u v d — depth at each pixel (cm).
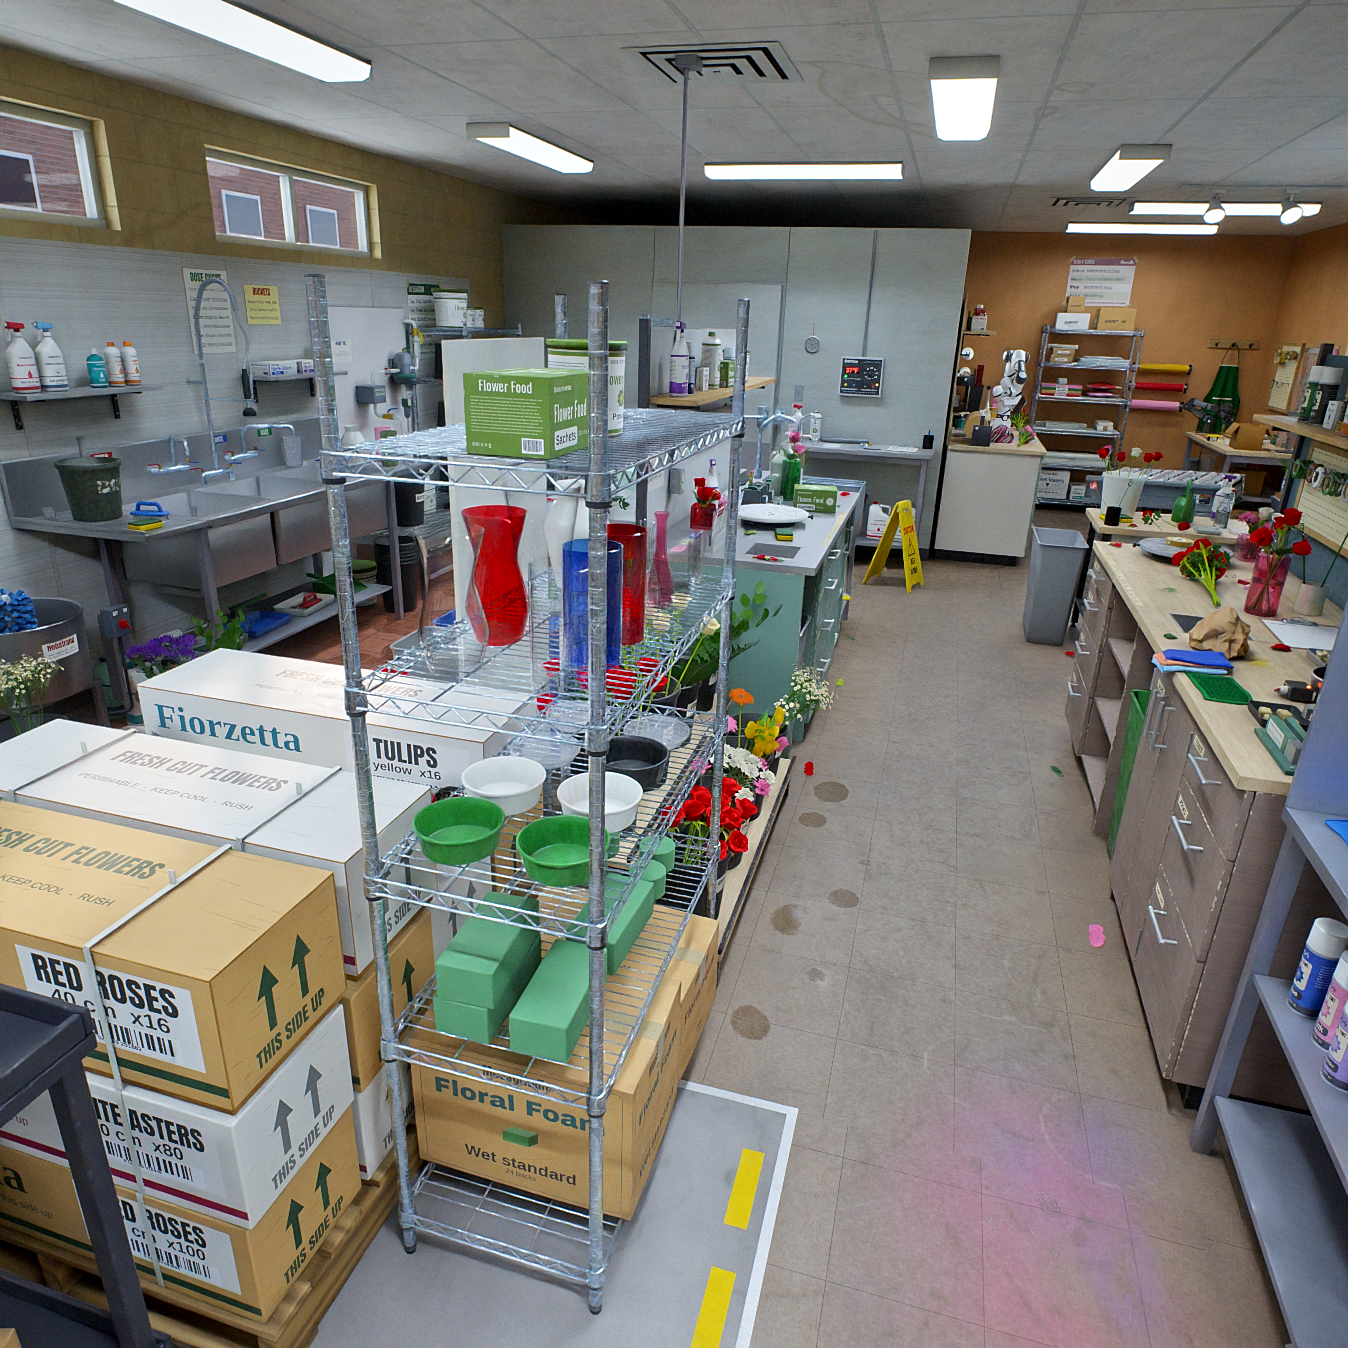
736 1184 204.0
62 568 410.4
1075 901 309.3
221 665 250.0
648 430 164.6
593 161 581.4
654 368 354.8
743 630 346.9
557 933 146.5
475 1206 196.9
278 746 229.1
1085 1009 260.2
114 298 417.7
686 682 308.1
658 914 234.5
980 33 303.0
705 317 724.0
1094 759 387.4
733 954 278.1
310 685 238.9
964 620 600.5
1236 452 765.7
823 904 303.3
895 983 268.1
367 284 594.3
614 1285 181.8
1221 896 205.5
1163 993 233.1
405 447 136.9
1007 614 616.2
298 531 465.4
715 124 462.0
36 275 380.9
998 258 936.9
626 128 479.5
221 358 483.9
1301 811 185.7
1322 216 720.6
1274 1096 217.9
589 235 737.5
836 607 476.7
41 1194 166.2
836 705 460.8
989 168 561.6
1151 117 412.1
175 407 459.1
